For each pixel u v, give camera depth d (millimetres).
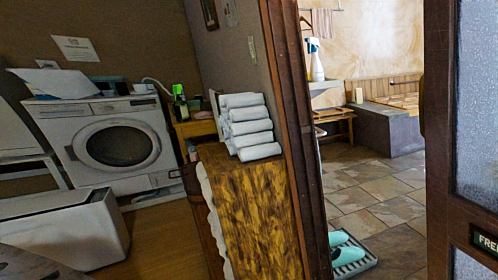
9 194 2905
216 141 2872
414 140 3794
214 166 1235
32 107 2366
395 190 2886
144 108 2633
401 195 2795
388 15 4325
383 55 4431
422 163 3477
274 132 1373
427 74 536
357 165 3502
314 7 3775
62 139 2460
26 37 2733
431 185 595
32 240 1898
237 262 1278
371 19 4205
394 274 1868
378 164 3500
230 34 1654
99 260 2043
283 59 1193
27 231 1882
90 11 2824
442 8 477
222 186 1177
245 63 1521
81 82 2473
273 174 1270
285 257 1389
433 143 563
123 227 2200
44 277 1291
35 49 2757
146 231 2413
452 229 577
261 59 1275
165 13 3047
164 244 2242
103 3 2846
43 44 2765
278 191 1298
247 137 1266
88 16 2824
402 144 3709
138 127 2610
